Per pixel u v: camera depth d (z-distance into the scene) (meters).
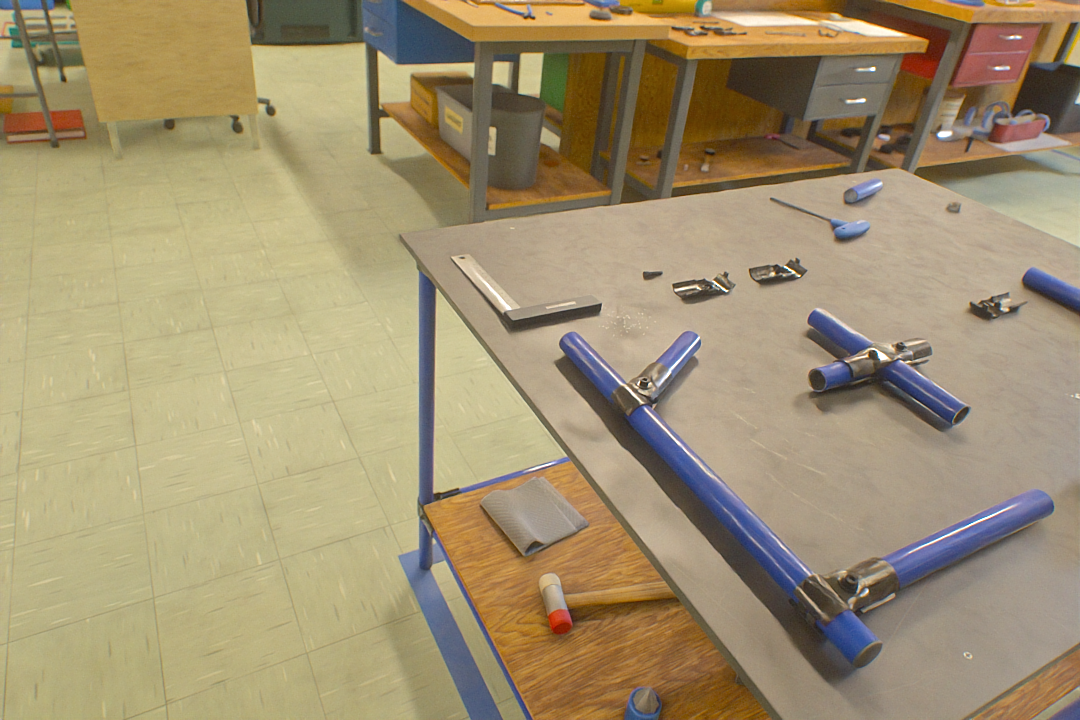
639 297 0.999
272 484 1.637
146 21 2.861
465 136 2.781
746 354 0.904
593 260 1.079
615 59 2.863
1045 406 0.869
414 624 1.377
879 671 0.553
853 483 0.725
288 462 1.698
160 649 1.290
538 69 5.032
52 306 2.136
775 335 0.948
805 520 0.677
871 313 1.021
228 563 1.452
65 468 1.620
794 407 0.822
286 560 1.470
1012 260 1.219
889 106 3.918
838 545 0.655
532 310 0.921
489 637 1.167
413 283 2.439
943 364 0.927
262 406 1.853
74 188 2.806
